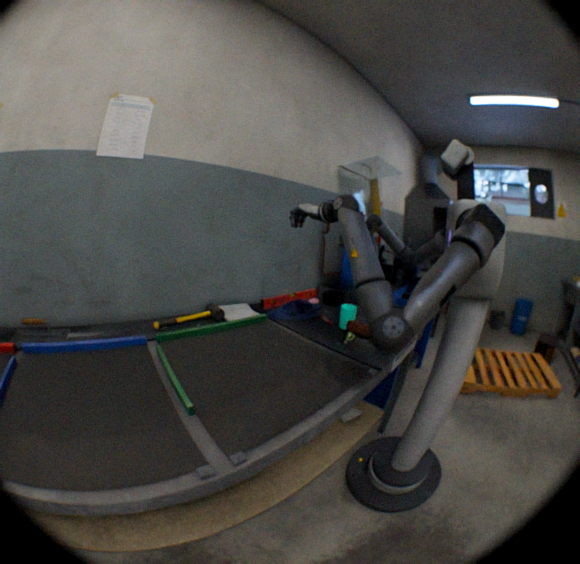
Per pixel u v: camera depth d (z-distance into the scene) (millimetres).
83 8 313
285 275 1400
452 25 736
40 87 380
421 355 1723
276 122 1222
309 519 492
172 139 868
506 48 603
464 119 2020
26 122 392
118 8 454
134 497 156
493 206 449
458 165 543
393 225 2423
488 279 474
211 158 1006
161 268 917
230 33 911
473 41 776
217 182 1046
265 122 1173
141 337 678
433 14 721
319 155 1489
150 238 872
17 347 356
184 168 929
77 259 667
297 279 1473
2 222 402
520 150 1941
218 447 332
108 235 750
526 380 1010
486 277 477
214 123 983
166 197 896
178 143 890
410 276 1580
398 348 377
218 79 944
